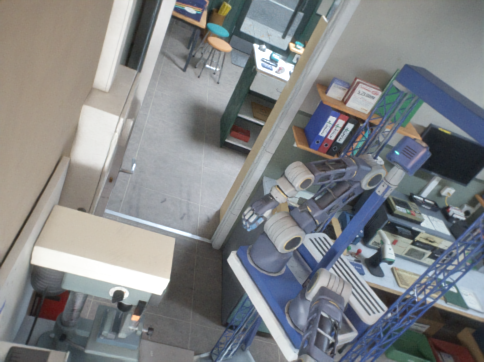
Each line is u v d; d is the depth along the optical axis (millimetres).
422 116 2865
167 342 2701
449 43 2600
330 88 2577
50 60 704
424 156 1351
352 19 2505
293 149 2986
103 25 1170
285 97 3149
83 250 1103
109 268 1110
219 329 2924
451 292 2900
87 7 870
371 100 2581
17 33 507
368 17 2502
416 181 3162
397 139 2959
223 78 6208
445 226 3015
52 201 1125
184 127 4739
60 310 1972
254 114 4606
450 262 1582
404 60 2649
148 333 1367
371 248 2946
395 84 1598
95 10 973
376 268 2764
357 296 1774
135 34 2528
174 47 6329
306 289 1552
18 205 848
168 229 3440
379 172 1597
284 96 3179
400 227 2833
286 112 2824
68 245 1097
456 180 3052
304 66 2976
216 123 5105
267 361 2891
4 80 515
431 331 3660
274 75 4259
